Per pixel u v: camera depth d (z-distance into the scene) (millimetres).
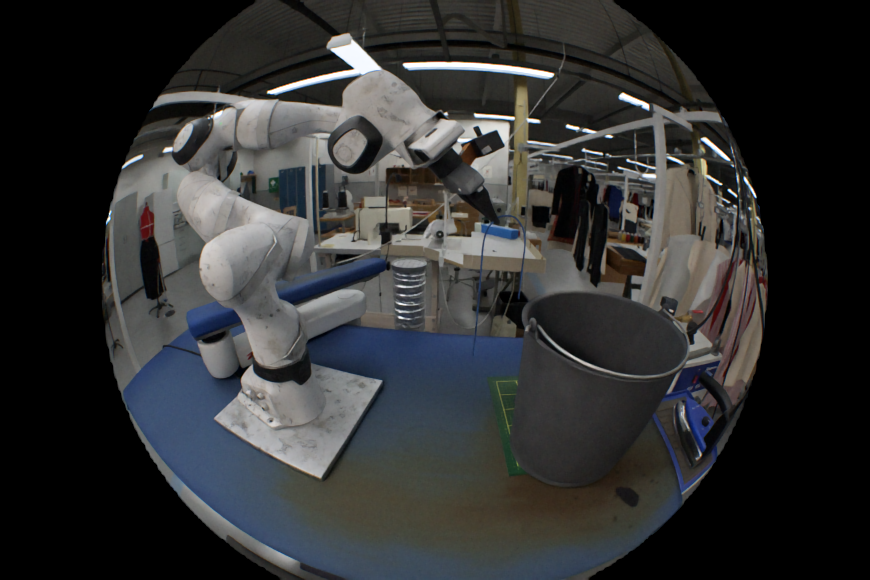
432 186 7024
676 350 345
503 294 2797
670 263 1288
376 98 358
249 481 347
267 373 460
